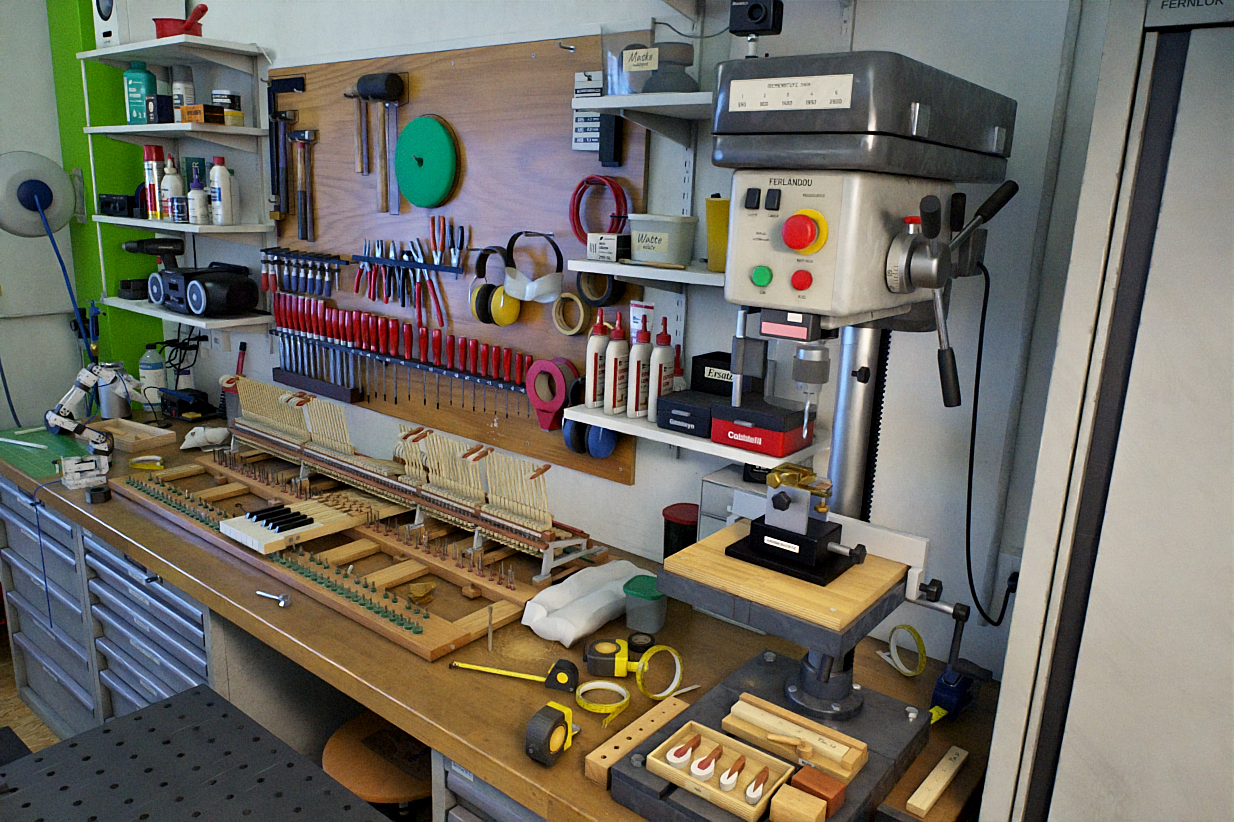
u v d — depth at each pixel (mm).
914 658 1640
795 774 1159
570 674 1477
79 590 2378
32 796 1302
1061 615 1046
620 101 1562
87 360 3454
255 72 2726
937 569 1616
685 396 1655
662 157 1845
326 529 2012
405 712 1430
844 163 945
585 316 1996
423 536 1943
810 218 979
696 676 1551
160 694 2139
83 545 2300
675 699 1413
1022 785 1092
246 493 2367
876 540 1216
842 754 1209
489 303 2094
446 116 2205
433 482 2048
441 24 2191
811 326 1040
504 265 2163
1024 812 1109
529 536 1879
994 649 1574
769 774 1199
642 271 1594
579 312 2035
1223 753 946
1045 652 1048
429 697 1455
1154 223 922
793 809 1093
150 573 2053
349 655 1575
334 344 2603
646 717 1361
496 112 2095
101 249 3070
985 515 1545
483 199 2171
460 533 2151
